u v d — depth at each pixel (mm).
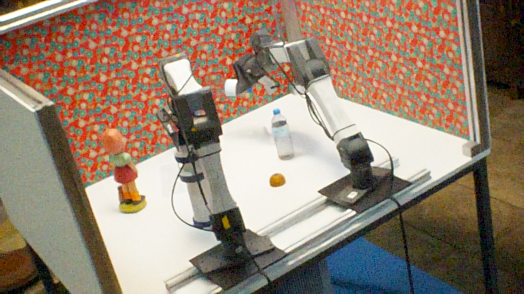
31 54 2449
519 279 3107
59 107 2547
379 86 2677
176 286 2008
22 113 1618
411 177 2222
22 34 2417
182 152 2186
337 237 2079
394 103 2646
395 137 2531
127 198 2452
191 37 2749
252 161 2593
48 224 1935
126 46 2621
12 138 1850
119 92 2651
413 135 2517
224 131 2864
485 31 4525
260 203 2327
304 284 2760
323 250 2063
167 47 2707
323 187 2260
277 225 2144
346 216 2103
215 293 1913
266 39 2493
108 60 2598
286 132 2500
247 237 2101
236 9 2821
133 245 2261
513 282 3098
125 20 2594
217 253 2042
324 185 2344
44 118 1540
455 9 2217
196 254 2146
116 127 2679
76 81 2555
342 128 2167
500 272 3171
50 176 1649
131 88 2672
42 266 2618
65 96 2548
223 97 2890
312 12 2833
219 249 2076
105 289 1722
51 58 2488
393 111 2669
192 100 1858
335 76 2882
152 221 2366
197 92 1829
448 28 2273
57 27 2473
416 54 2442
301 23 2926
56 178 1604
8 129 1845
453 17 2237
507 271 3175
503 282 3111
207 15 2761
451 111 2415
